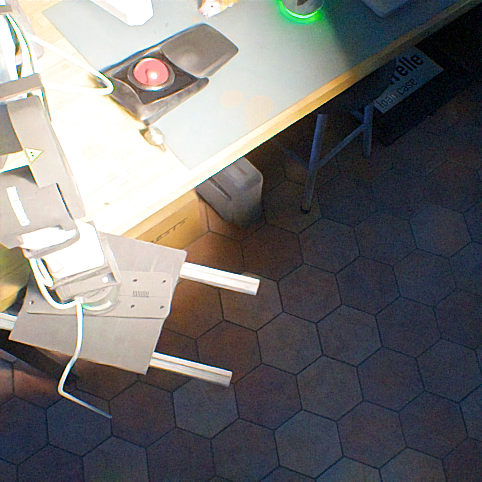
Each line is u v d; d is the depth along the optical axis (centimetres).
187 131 107.7
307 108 111.5
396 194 192.1
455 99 204.6
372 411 168.9
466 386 171.3
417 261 184.3
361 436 166.5
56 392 170.2
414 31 115.9
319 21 116.3
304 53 113.7
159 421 167.6
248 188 161.4
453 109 203.2
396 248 185.8
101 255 79.8
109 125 108.3
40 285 70.5
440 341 175.9
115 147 106.7
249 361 173.6
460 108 203.3
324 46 114.3
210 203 185.0
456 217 189.4
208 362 173.4
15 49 67.6
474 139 199.2
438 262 184.3
